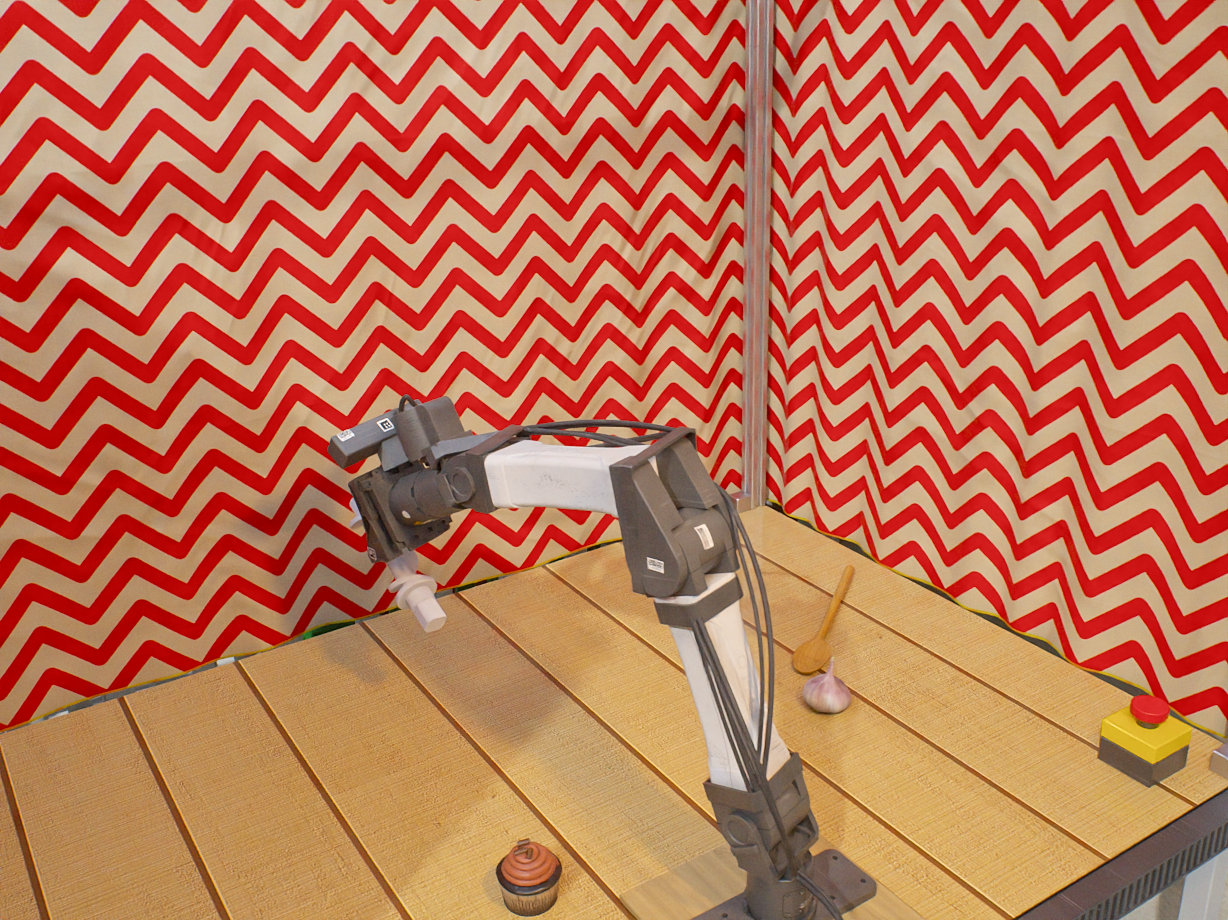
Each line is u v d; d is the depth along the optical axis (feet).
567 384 5.943
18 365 4.570
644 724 4.828
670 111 5.811
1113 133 4.473
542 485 3.786
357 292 5.197
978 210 5.062
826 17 5.578
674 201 5.978
